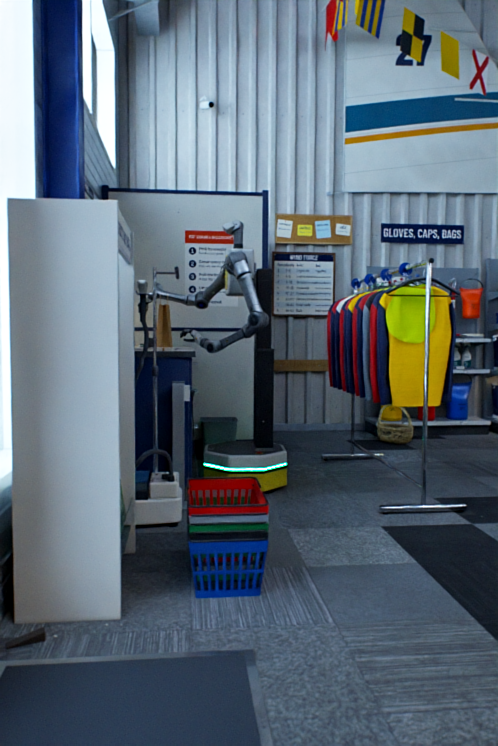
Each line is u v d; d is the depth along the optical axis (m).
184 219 4.658
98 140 4.461
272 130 5.969
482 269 6.319
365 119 6.007
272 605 2.205
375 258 6.192
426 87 6.024
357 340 3.795
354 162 6.036
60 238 1.990
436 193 6.217
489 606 2.207
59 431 2.029
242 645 1.921
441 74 6.027
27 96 2.499
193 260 4.683
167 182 5.927
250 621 2.082
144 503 3.038
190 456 3.552
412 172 6.091
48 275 1.993
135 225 4.622
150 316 4.677
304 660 1.835
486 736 1.493
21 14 2.477
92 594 2.075
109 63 5.387
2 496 2.085
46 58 2.709
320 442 5.522
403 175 6.086
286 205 6.063
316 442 5.521
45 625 2.045
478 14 6.146
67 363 2.018
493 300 6.261
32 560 2.046
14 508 2.029
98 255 2.006
